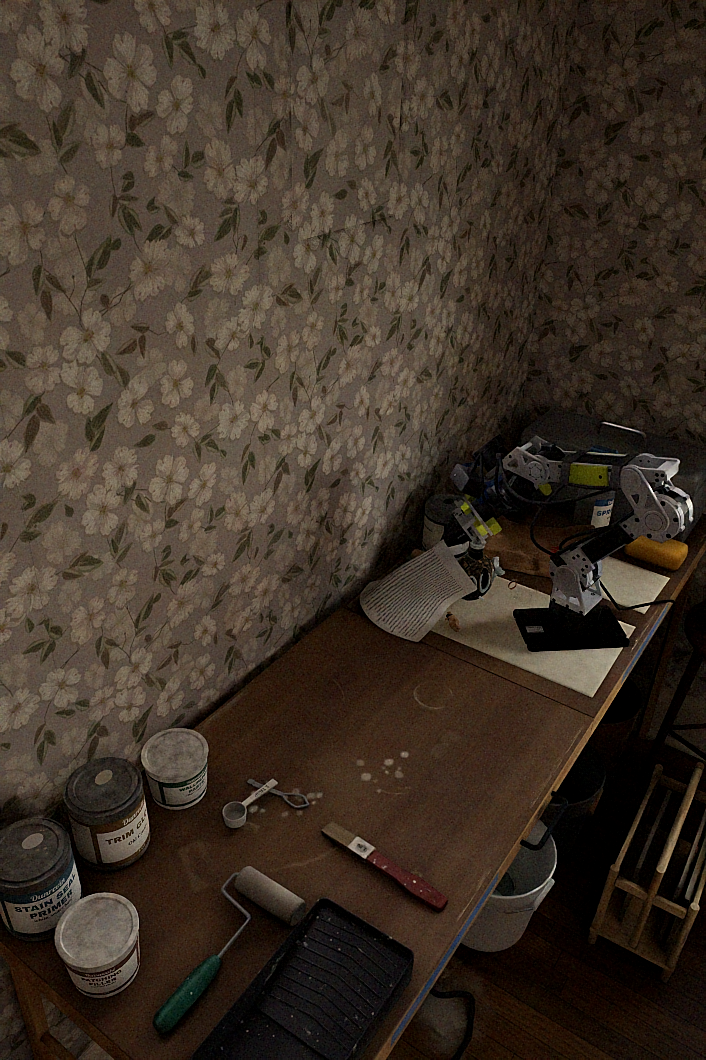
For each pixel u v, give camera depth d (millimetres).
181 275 1123
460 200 1685
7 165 866
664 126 1846
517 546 1962
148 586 1274
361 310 1515
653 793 2110
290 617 1661
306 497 1566
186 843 1235
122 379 1096
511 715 1484
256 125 1146
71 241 962
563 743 1427
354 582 1843
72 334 1006
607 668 1598
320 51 1202
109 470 1130
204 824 1265
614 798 2337
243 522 1426
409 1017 1056
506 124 1742
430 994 1845
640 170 1915
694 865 1884
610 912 1960
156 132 1010
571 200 2036
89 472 1101
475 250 1810
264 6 1085
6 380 951
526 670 1589
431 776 1358
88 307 1013
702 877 1825
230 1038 990
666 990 1859
